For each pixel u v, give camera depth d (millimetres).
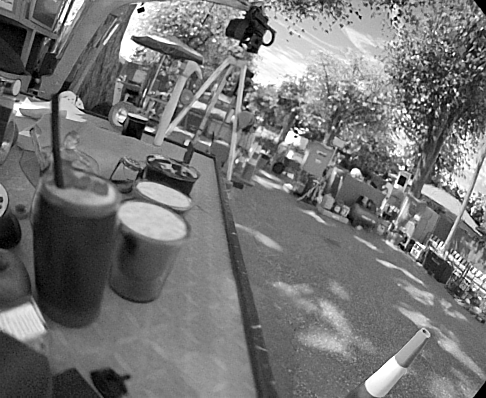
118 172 584
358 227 6217
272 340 1746
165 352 242
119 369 196
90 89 4900
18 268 170
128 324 255
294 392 1323
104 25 4498
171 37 6712
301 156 10125
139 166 515
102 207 177
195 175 473
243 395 223
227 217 618
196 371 235
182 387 209
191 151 594
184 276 378
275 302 2204
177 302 322
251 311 344
